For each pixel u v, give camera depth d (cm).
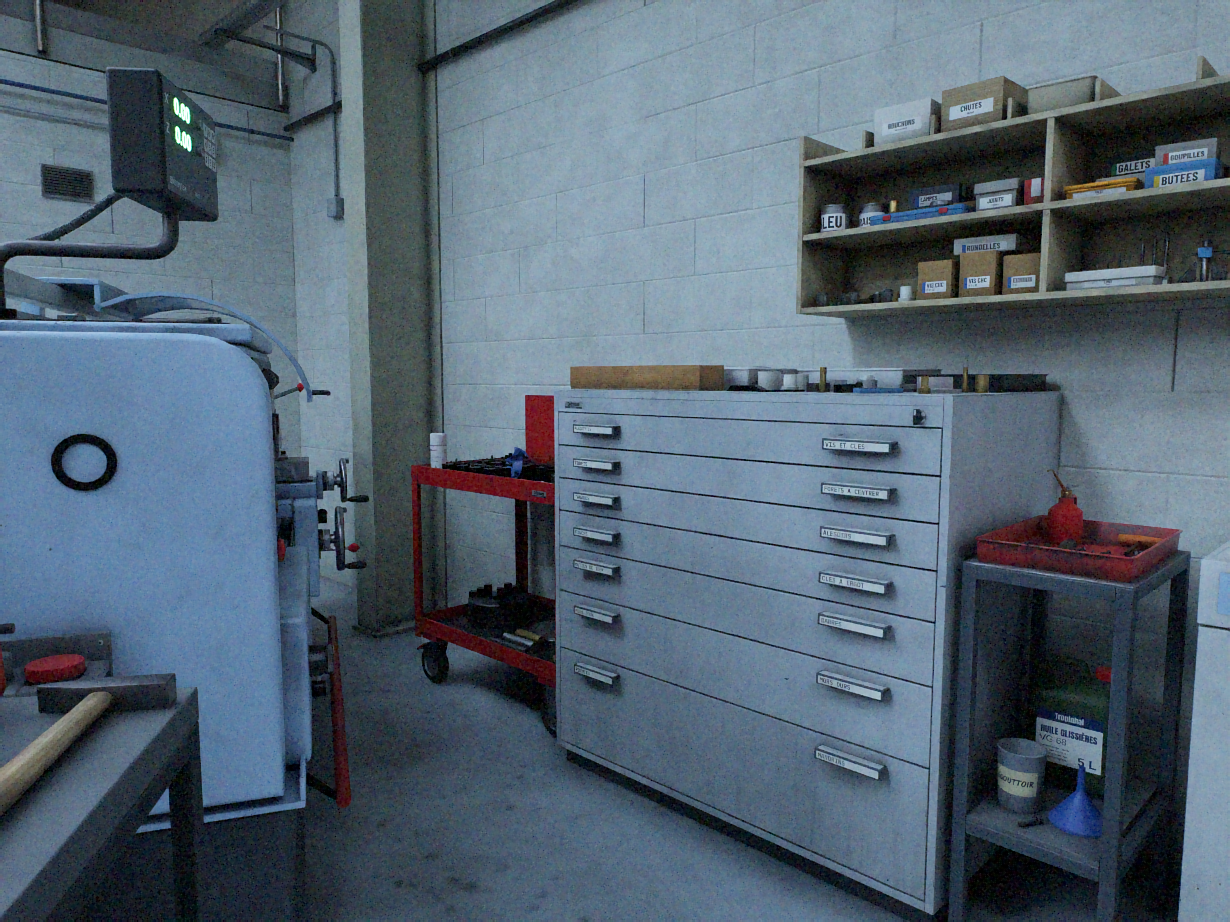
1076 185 197.8
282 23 511.7
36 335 116.1
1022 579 172.5
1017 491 206.3
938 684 183.5
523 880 211.5
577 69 343.6
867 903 202.3
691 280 310.1
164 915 130.9
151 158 133.7
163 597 124.0
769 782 216.9
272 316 523.0
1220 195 184.8
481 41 378.2
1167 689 193.5
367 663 371.7
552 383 367.7
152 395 121.1
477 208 396.1
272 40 530.3
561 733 273.7
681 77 306.7
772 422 208.6
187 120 143.7
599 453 252.2
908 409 183.9
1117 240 212.8
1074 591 165.8
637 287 329.1
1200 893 158.8
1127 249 211.4
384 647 393.7
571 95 347.3
